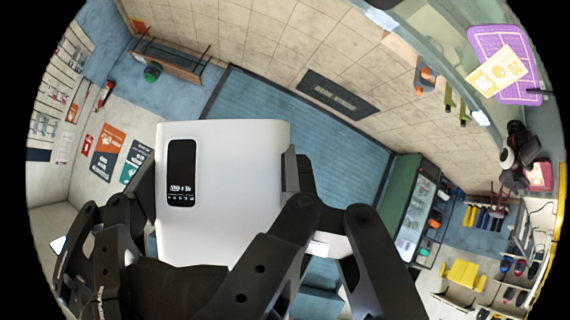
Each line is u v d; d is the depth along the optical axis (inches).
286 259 2.10
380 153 127.31
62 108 51.66
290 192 3.24
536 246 29.39
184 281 2.02
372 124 109.27
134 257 2.40
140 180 3.31
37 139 33.94
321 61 76.35
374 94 82.40
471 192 122.45
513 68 6.63
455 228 130.38
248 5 56.62
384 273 2.15
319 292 112.79
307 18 55.89
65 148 66.10
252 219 3.90
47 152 46.89
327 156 118.36
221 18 66.98
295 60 82.35
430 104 68.88
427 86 33.00
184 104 99.95
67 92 51.13
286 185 3.34
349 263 3.10
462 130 70.66
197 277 2.09
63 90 46.62
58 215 57.54
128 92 90.24
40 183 42.86
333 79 85.33
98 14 41.67
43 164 44.65
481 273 91.80
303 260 3.15
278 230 2.63
